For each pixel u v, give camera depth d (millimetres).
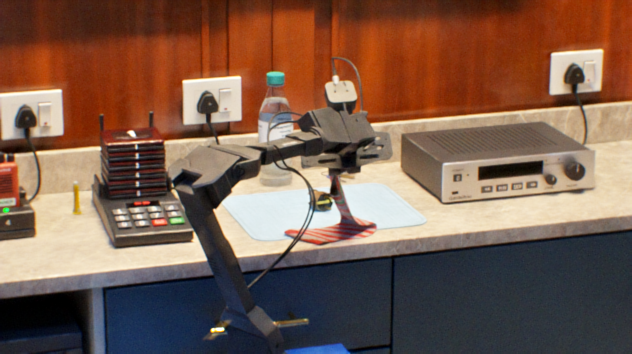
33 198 3035
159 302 2760
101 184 2959
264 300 2820
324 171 3214
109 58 3085
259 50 3162
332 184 2860
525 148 3115
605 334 3059
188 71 3141
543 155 3069
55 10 3027
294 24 3169
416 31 3263
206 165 2397
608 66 3421
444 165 3011
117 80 3102
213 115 3162
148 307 2757
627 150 3377
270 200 3050
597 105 3405
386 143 2740
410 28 3257
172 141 3140
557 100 3408
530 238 2946
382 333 2911
